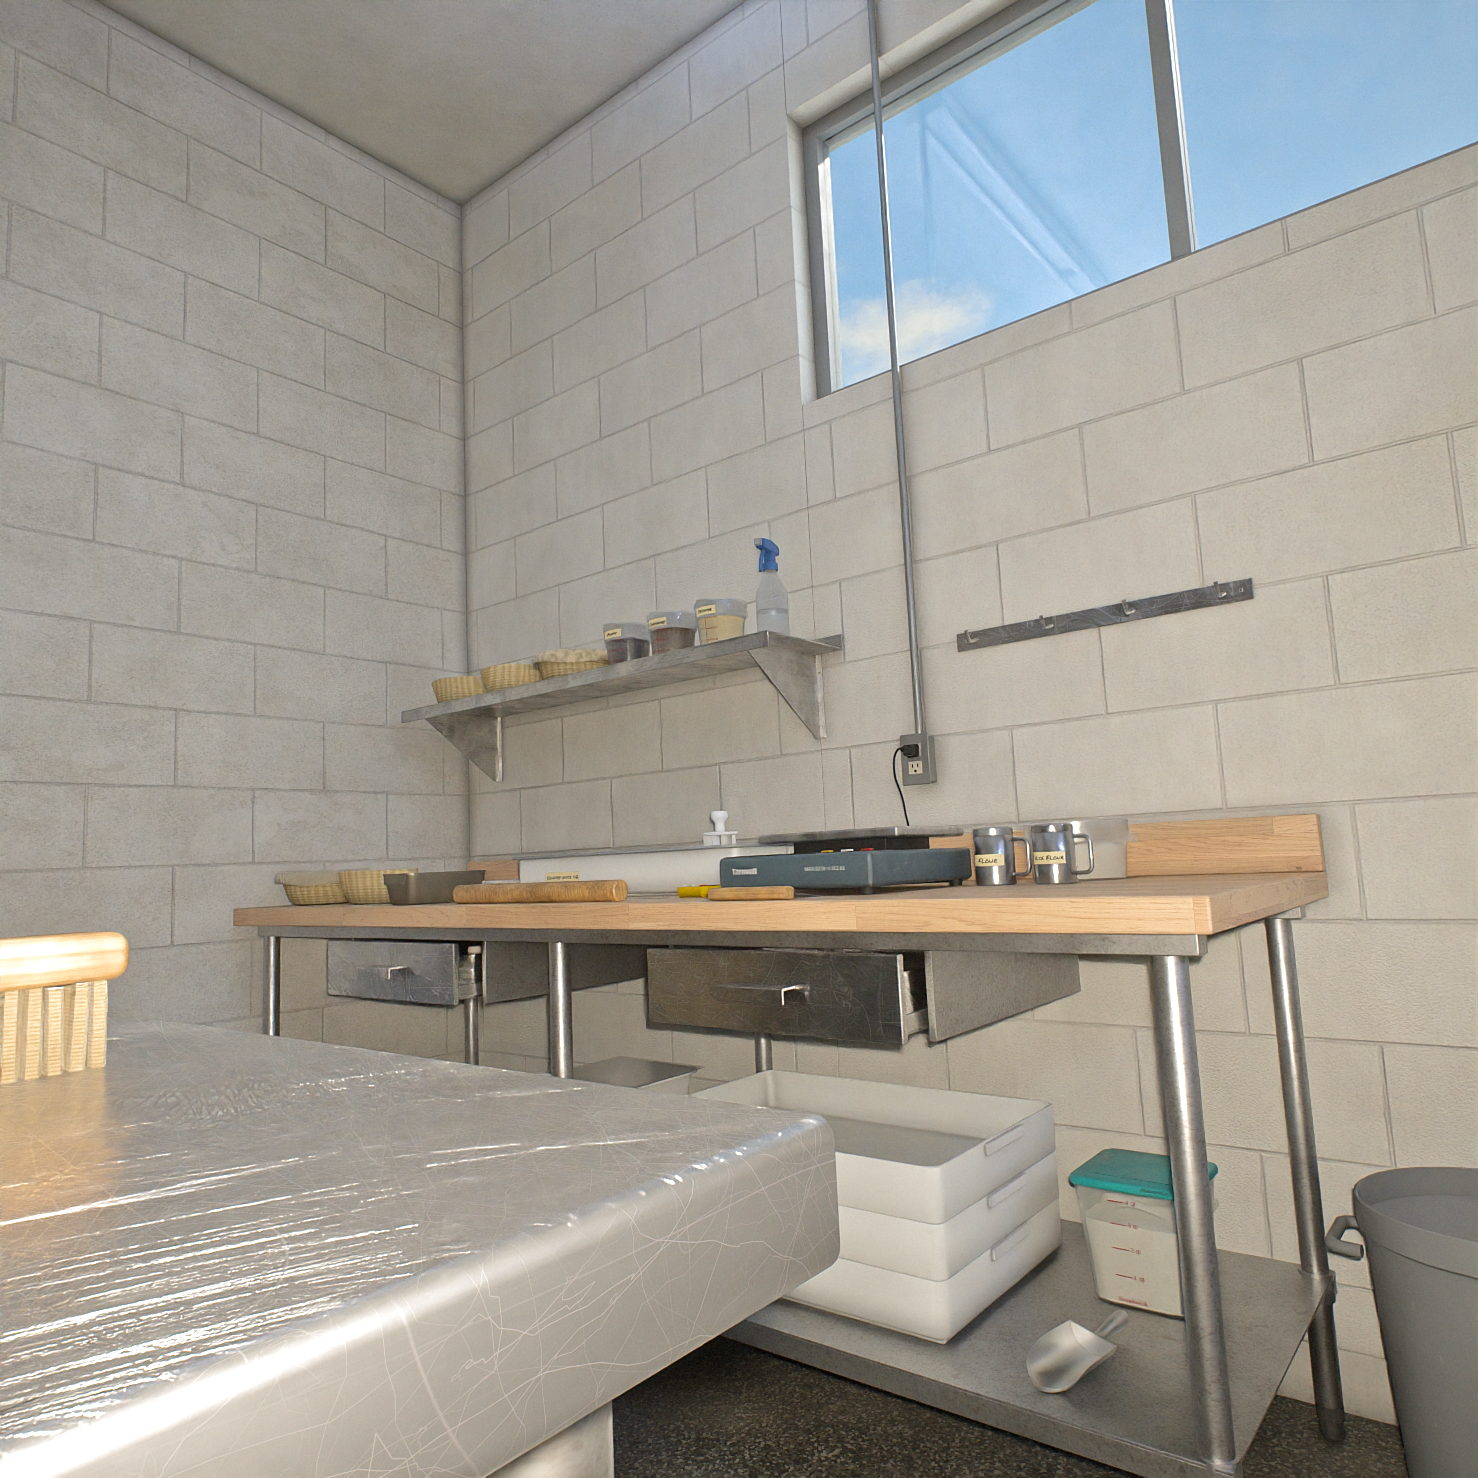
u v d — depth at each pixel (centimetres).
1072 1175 161.2
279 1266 19.2
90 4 265.9
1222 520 190.6
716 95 280.9
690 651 233.2
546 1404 19.9
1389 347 175.3
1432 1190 150.9
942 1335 146.9
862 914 144.2
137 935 250.4
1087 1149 198.9
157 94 277.0
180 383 273.3
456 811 327.1
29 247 248.4
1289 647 182.1
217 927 265.4
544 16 278.4
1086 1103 199.6
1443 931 165.2
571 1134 27.8
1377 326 176.6
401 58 290.5
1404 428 173.1
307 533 297.3
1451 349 169.6
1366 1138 170.0
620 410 297.4
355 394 314.9
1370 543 175.2
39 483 244.5
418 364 334.6
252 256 293.4
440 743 325.2
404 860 310.5
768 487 260.3
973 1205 156.4
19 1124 32.0
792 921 151.7
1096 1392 132.4
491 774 319.6
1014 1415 130.3
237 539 280.8
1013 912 130.0
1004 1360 141.8
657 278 291.1
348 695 301.9
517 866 306.0
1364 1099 170.6
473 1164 25.3
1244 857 180.0
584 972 232.8
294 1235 20.8
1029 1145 173.8
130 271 266.4
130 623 257.0
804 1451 165.1
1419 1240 128.0
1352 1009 172.5
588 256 310.9
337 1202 22.8
